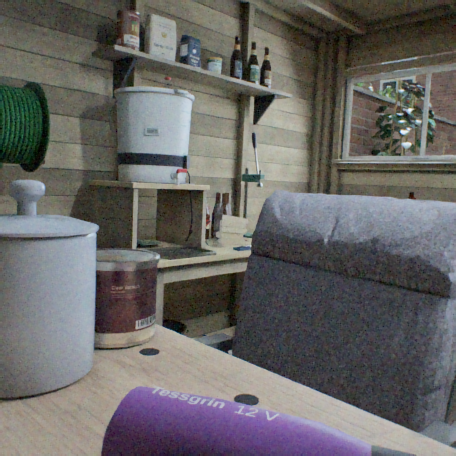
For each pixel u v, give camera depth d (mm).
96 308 412
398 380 972
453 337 967
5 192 1902
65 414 299
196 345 436
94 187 2055
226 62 2728
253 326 1280
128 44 2021
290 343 1175
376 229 1088
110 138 2225
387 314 1026
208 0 2584
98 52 2017
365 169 3228
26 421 289
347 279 1128
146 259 424
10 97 1551
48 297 319
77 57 2068
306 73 3301
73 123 2084
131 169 1943
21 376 315
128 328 418
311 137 3420
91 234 352
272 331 1226
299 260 1239
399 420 963
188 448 194
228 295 2932
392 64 3022
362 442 196
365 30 3122
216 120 2714
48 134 1602
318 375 1106
